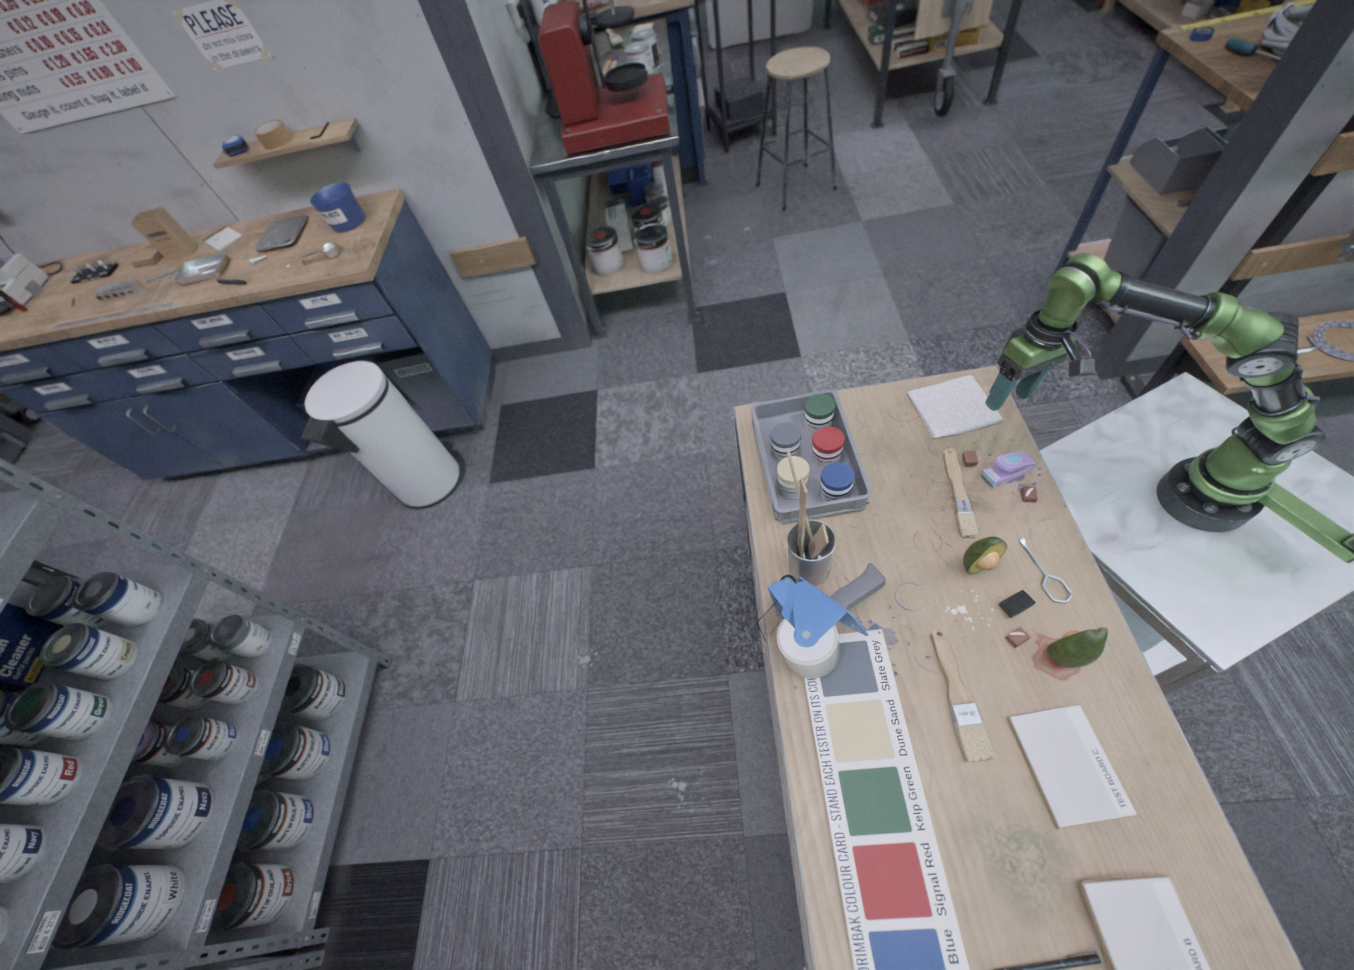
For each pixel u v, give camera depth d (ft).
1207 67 5.580
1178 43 5.876
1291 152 5.041
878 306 8.820
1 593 3.412
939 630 3.082
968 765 2.765
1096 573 3.152
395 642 7.078
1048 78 11.489
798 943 4.867
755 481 3.853
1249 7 10.000
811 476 3.784
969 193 9.937
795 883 4.768
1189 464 3.861
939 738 2.848
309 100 6.269
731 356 8.771
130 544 8.762
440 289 7.818
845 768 2.821
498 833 5.719
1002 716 2.853
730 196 11.125
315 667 6.620
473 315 8.780
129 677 4.170
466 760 6.159
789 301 9.221
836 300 9.050
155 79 6.016
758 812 5.438
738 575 6.790
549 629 6.824
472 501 8.085
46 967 4.268
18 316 6.920
